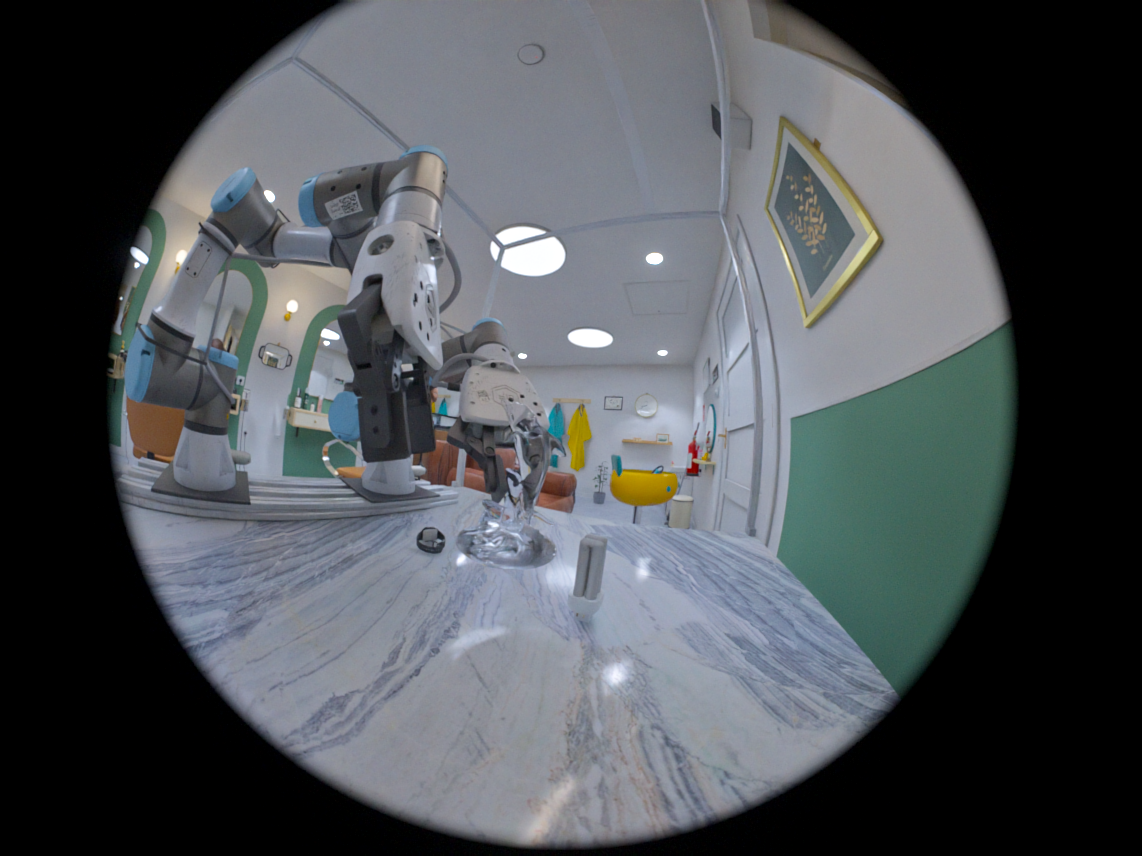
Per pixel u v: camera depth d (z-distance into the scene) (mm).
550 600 248
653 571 331
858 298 285
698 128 664
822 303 416
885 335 220
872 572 164
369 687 67
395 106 543
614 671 133
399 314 126
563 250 1720
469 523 480
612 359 4134
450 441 247
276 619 71
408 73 384
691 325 2638
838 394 395
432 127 730
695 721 65
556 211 1383
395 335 139
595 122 755
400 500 437
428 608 188
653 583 293
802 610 151
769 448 828
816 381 501
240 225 104
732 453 1430
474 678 112
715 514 1565
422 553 306
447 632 160
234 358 183
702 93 476
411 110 596
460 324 3263
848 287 311
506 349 374
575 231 852
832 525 342
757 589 230
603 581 303
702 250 1507
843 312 349
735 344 1379
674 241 1491
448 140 831
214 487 125
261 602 74
